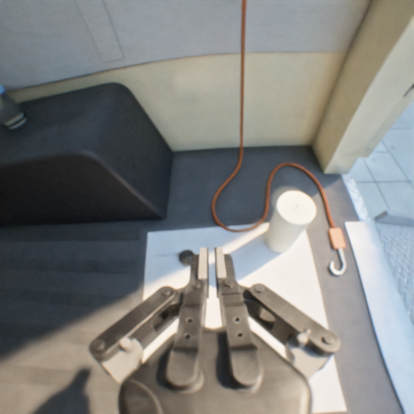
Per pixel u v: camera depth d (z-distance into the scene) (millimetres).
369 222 482
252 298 119
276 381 73
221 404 67
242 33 317
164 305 114
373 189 1196
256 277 453
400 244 471
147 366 81
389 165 1284
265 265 464
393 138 1420
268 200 541
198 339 88
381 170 1268
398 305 377
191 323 96
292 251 474
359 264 433
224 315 100
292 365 80
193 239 513
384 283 403
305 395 68
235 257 481
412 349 336
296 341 91
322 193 538
